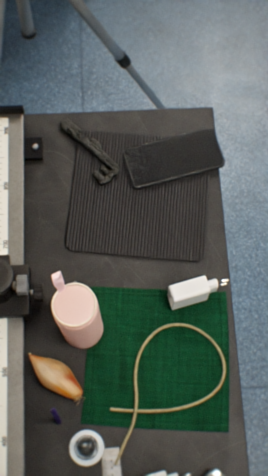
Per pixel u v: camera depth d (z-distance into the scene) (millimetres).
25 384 1179
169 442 1153
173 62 2318
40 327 1210
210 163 1301
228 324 1218
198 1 2396
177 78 2299
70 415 1164
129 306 1223
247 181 2186
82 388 1179
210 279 1243
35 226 1269
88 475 1135
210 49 2336
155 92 2281
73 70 2302
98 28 1805
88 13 1755
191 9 2385
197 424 1162
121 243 1257
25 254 1252
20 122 1301
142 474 1137
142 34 2350
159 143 1311
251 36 2355
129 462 1142
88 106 2260
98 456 1141
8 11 2370
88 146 1307
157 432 1158
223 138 2232
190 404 1168
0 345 1169
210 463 1144
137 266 1248
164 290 1230
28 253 1252
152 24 2363
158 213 1277
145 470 1139
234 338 1210
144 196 1287
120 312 1220
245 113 2262
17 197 1253
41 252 1253
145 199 1285
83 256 1252
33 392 1175
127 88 2284
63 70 2301
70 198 1283
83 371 1188
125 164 1307
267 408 1967
